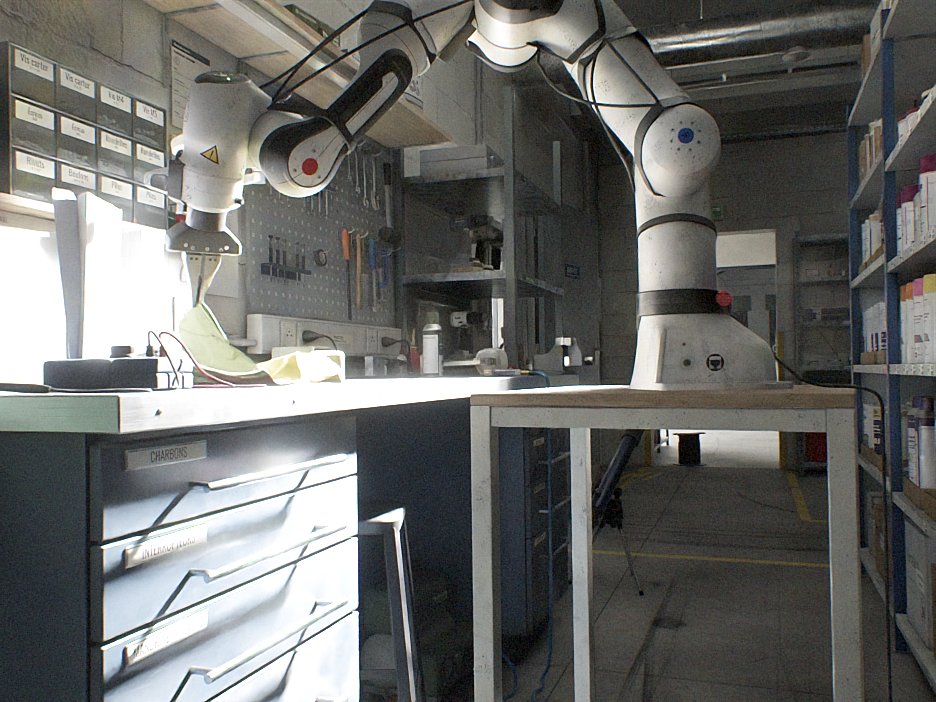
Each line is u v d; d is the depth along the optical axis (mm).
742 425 951
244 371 1230
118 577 887
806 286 7130
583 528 1461
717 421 963
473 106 4288
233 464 1084
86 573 870
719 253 12741
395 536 1674
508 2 1126
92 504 870
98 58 1822
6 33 1600
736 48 4600
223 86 1092
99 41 1826
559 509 2874
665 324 1147
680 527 4653
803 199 7146
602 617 2990
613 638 2756
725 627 2859
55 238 1352
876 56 2777
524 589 2510
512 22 1154
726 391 1033
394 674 1936
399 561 1676
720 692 2290
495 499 1095
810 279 6704
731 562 3806
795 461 7143
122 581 892
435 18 1178
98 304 1189
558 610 3083
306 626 1168
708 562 3811
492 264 3762
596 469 6058
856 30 4400
